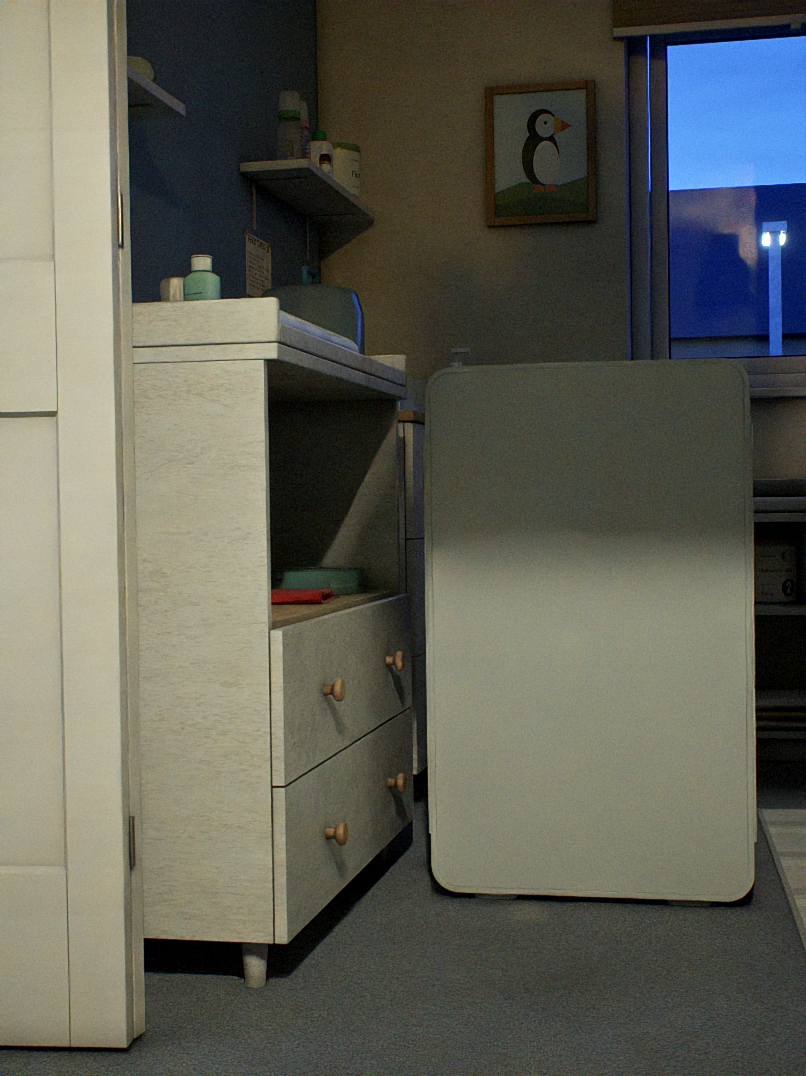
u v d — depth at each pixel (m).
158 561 2.114
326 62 4.428
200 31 3.454
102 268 1.858
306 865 2.188
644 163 4.411
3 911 1.889
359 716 2.505
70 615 1.872
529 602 2.551
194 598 2.105
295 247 4.191
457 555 2.573
